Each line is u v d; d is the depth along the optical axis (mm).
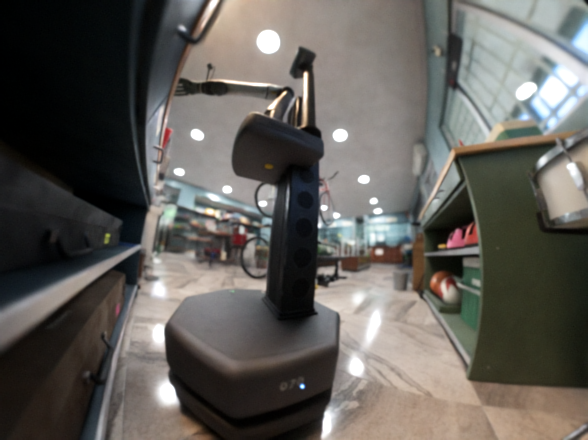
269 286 469
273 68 1230
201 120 1982
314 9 582
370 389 260
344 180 3904
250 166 469
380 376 305
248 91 523
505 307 161
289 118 618
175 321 231
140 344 295
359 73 1169
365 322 745
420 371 273
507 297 164
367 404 210
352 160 2971
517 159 172
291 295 378
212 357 165
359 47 871
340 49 937
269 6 564
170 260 2309
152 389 166
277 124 335
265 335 259
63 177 230
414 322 634
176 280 1212
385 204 5264
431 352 345
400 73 1011
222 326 265
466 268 467
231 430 107
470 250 318
